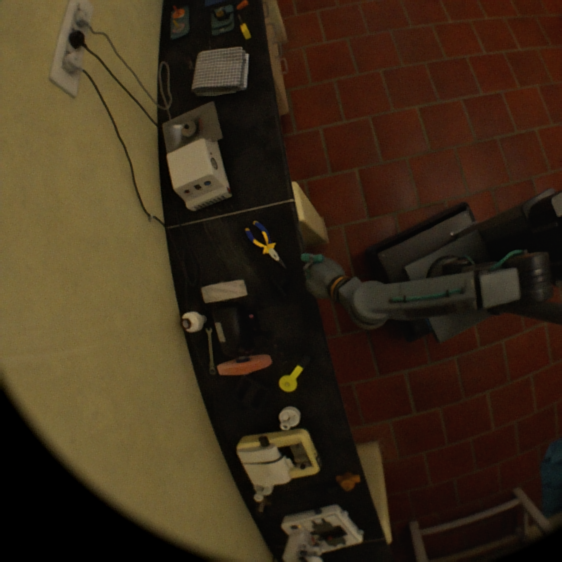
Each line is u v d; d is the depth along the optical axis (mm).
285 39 2101
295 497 827
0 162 398
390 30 2132
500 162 1917
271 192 1075
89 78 702
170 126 1037
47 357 399
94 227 679
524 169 1905
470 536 1325
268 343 967
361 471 859
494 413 1579
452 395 1620
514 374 1632
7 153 420
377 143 1955
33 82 504
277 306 994
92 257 643
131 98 967
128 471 445
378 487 1085
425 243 1569
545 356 1646
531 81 2038
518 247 973
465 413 1589
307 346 965
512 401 1591
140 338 733
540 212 796
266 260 1027
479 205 1862
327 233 1845
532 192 1872
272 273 1018
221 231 1049
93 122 742
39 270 458
